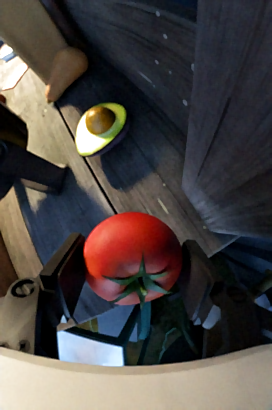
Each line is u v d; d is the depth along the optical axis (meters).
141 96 0.202
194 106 0.050
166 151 0.192
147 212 0.192
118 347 0.352
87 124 0.161
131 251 0.065
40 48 0.161
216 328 0.055
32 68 0.187
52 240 0.211
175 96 0.136
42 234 0.215
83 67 0.199
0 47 0.367
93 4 0.085
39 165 0.156
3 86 0.281
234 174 0.058
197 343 0.469
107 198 0.209
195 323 0.067
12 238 0.228
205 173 0.087
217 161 0.064
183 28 0.058
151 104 0.199
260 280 0.315
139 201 0.194
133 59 0.140
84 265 0.071
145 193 0.194
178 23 0.057
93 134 0.172
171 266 0.074
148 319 0.870
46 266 0.052
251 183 0.050
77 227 0.205
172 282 0.082
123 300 0.075
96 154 0.176
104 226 0.072
